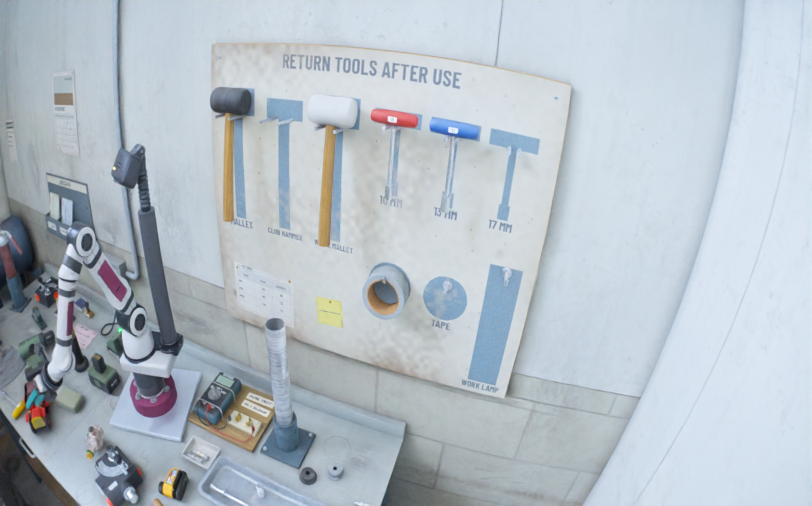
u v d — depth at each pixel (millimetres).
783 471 340
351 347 1166
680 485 643
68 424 1005
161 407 1132
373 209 991
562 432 1112
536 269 935
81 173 1296
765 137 539
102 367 1160
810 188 394
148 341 1086
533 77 785
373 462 1163
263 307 1205
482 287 989
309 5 863
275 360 1007
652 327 920
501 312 1000
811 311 366
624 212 846
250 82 952
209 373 1358
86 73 1114
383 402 1241
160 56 1011
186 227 1209
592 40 736
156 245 1013
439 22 811
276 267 1135
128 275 1368
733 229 655
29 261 1609
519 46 786
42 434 928
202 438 1129
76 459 914
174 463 1029
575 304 959
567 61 768
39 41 1135
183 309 1358
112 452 913
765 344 481
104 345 1349
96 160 1241
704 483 555
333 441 1210
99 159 1233
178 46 985
